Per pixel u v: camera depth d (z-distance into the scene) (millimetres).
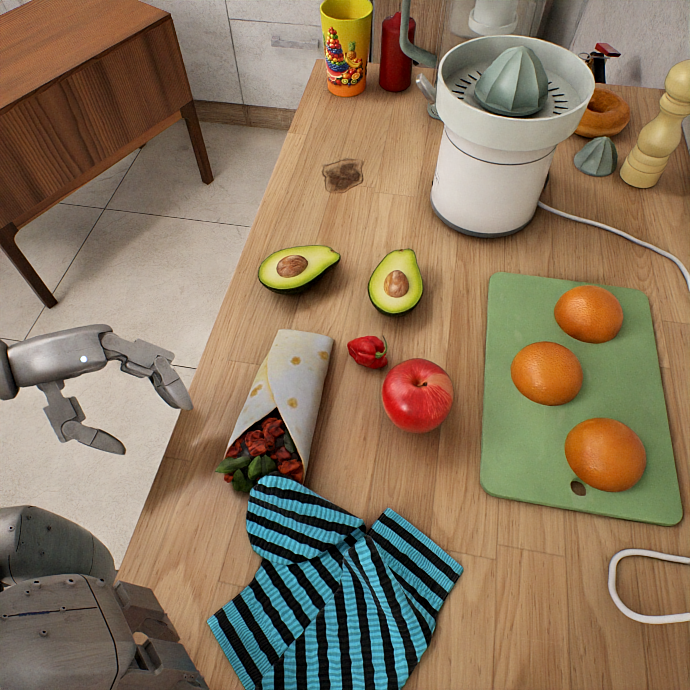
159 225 1951
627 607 477
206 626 473
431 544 503
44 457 1465
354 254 713
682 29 925
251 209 1990
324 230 738
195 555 505
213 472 550
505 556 501
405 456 557
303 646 455
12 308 1750
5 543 656
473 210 683
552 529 514
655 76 1013
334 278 690
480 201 669
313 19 1843
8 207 1461
